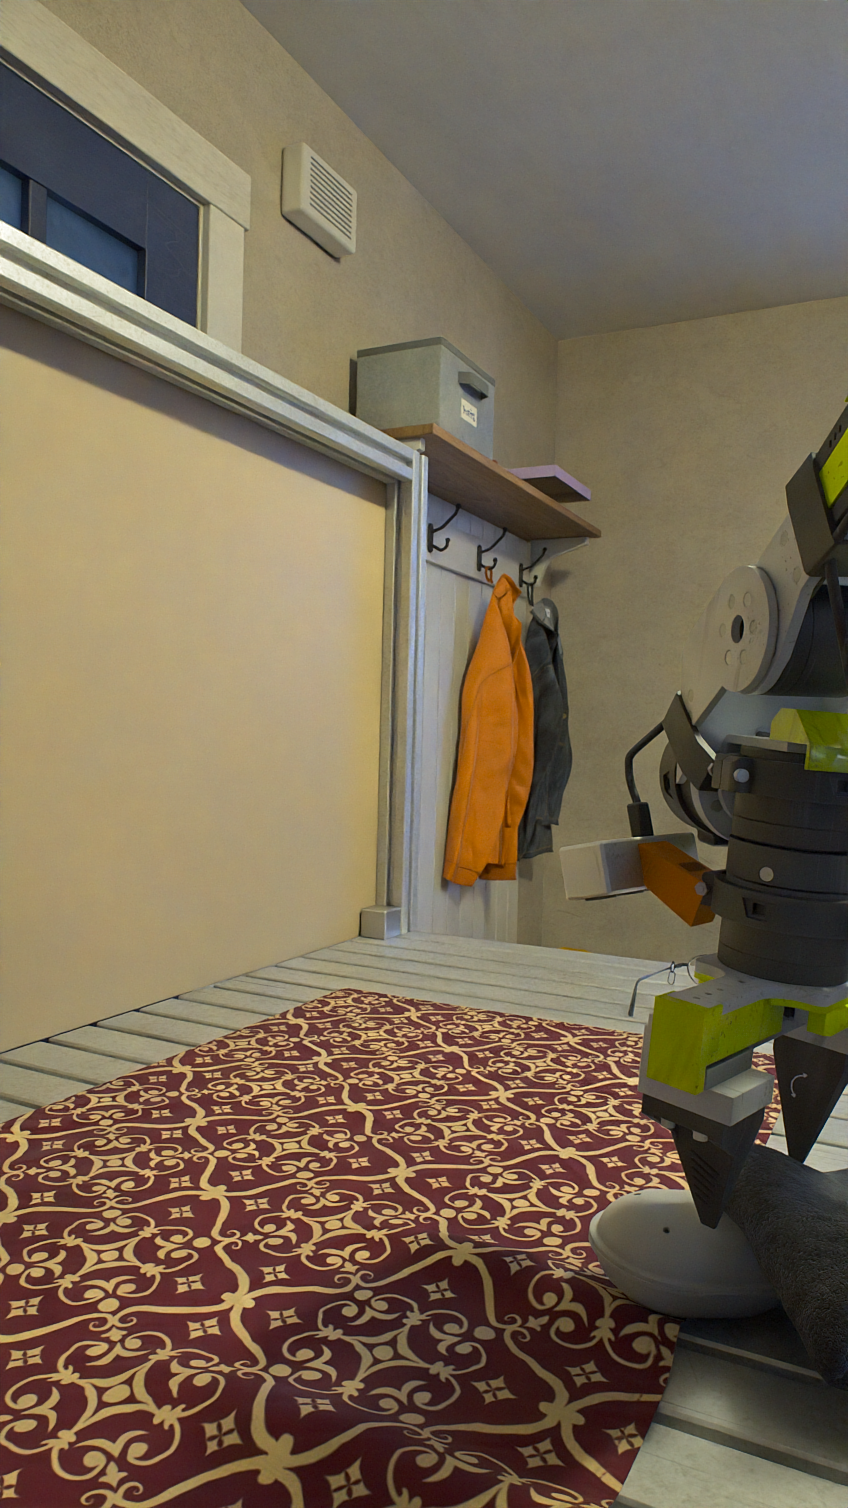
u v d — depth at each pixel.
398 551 1.300
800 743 0.414
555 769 3.006
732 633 0.442
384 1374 0.405
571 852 0.474
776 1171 0.458
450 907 2.679
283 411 1.028
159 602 0.933
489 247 2.694
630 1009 0.938
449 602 2.620
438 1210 0.546
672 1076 0.385
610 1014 0.945
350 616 1.231
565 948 2.912
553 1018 0.927
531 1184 0.581
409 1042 0.841
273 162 1.907
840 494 0.364
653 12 1.803
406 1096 0.716
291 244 1.966
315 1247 0.504
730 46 1.886
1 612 0.778
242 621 1.043
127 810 0.904
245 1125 0.656
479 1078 0.757
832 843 0.421
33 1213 0.531
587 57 1.928
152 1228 0.518
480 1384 0.400
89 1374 0.400
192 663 0.976
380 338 2.285
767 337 3.026
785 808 0.424
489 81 2.007
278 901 1.114
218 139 1.762
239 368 0.965
